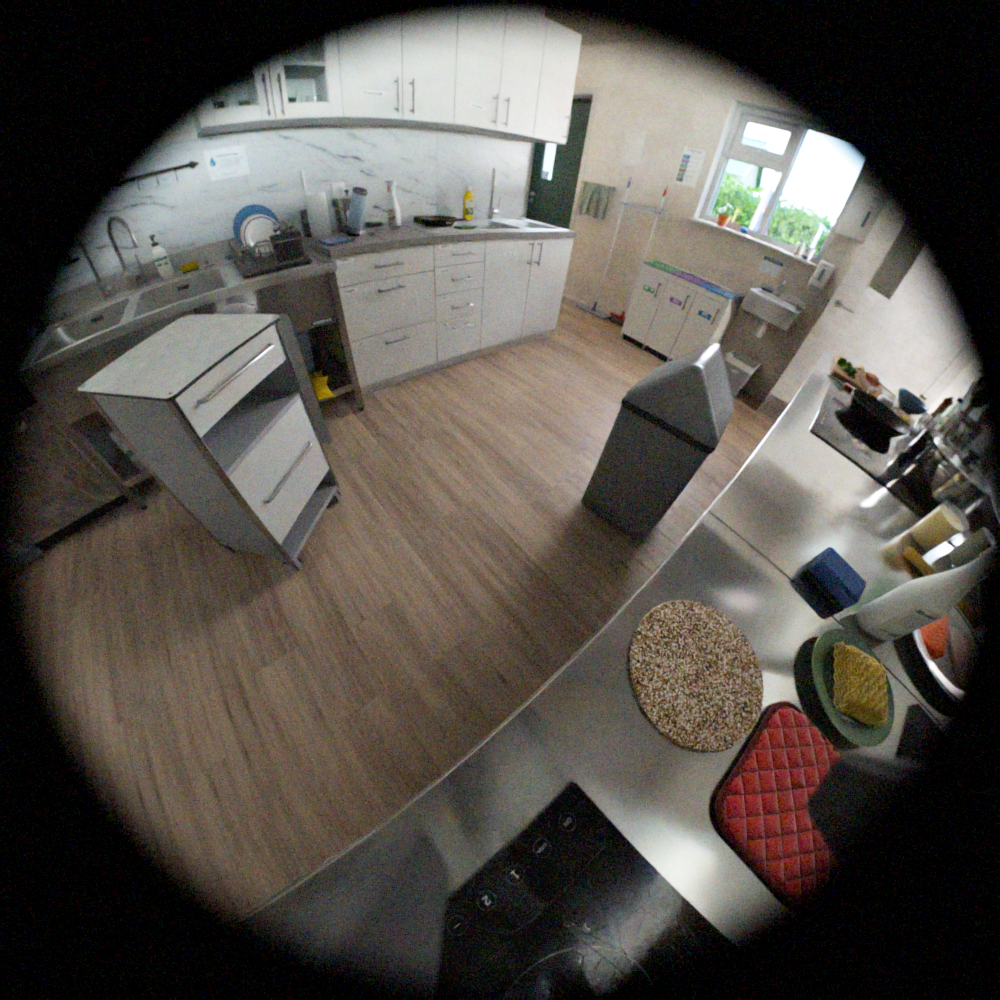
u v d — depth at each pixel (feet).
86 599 3.414
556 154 9.554
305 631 3.732
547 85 4.720
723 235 7.149
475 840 0.818
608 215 9.159
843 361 3.760
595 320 10.858
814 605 1.413
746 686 1.129
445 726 3.281
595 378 8.136
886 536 1.786
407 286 5.605
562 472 5.853
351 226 4.849
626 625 1.303
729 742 0.998
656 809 0.890
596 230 9.745
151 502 4.587
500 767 0.958
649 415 3.680
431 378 7.418
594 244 10.084
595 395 7.607
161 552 4.075
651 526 4.634
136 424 2.257
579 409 7.158
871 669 1.076
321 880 0.692
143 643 3.265
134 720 2.716
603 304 11.093
